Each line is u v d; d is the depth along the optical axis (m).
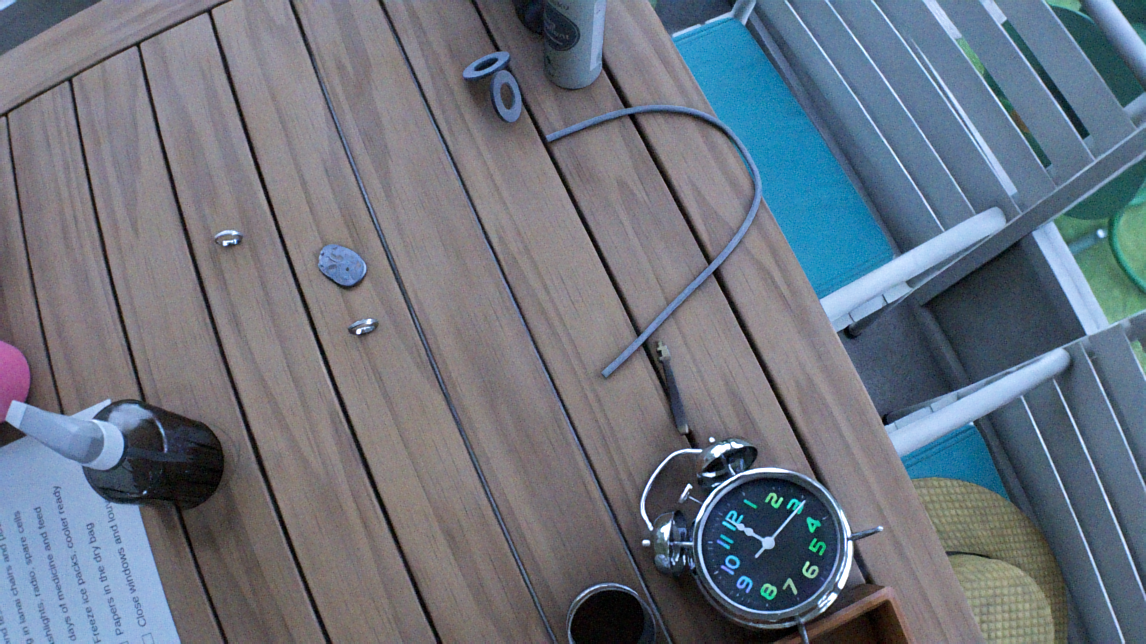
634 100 0.673
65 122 0.663
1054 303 1.014
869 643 0.560
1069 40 0.632
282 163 0.653
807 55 0.974
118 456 0.466
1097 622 0.811
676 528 0.583
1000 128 0.752
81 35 0.687
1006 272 1.120
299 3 0.694
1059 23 0.634
